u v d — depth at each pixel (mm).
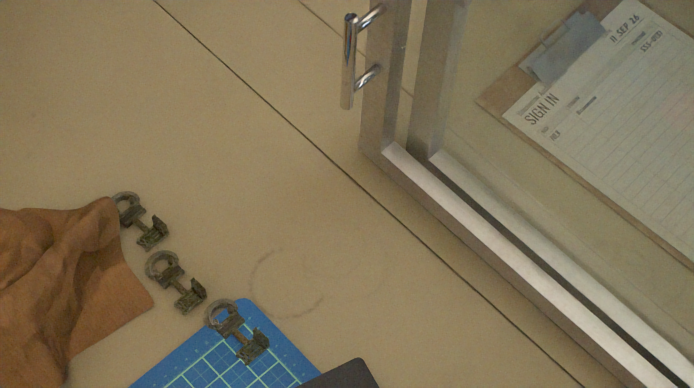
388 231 1207
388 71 1083
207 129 1259
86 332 1154
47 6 1328
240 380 1134
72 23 1318
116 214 1166
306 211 1217
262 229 1208
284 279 1183
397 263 1191
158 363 1141
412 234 1207
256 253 1196
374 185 1230
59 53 1301
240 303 1169
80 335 1151
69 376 1138
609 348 1116
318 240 1202
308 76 1289
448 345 1153
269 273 1186
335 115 1267
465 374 1140
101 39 1309
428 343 1154
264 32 1314
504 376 1140
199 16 1323
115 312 1164
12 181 1231
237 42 1308
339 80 1286
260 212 1216
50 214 1208
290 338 1156
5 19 1320
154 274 1176
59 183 1230
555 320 1154
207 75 1289
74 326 1147
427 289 1179
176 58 1298
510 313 1168
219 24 1318
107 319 1161
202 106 1271
